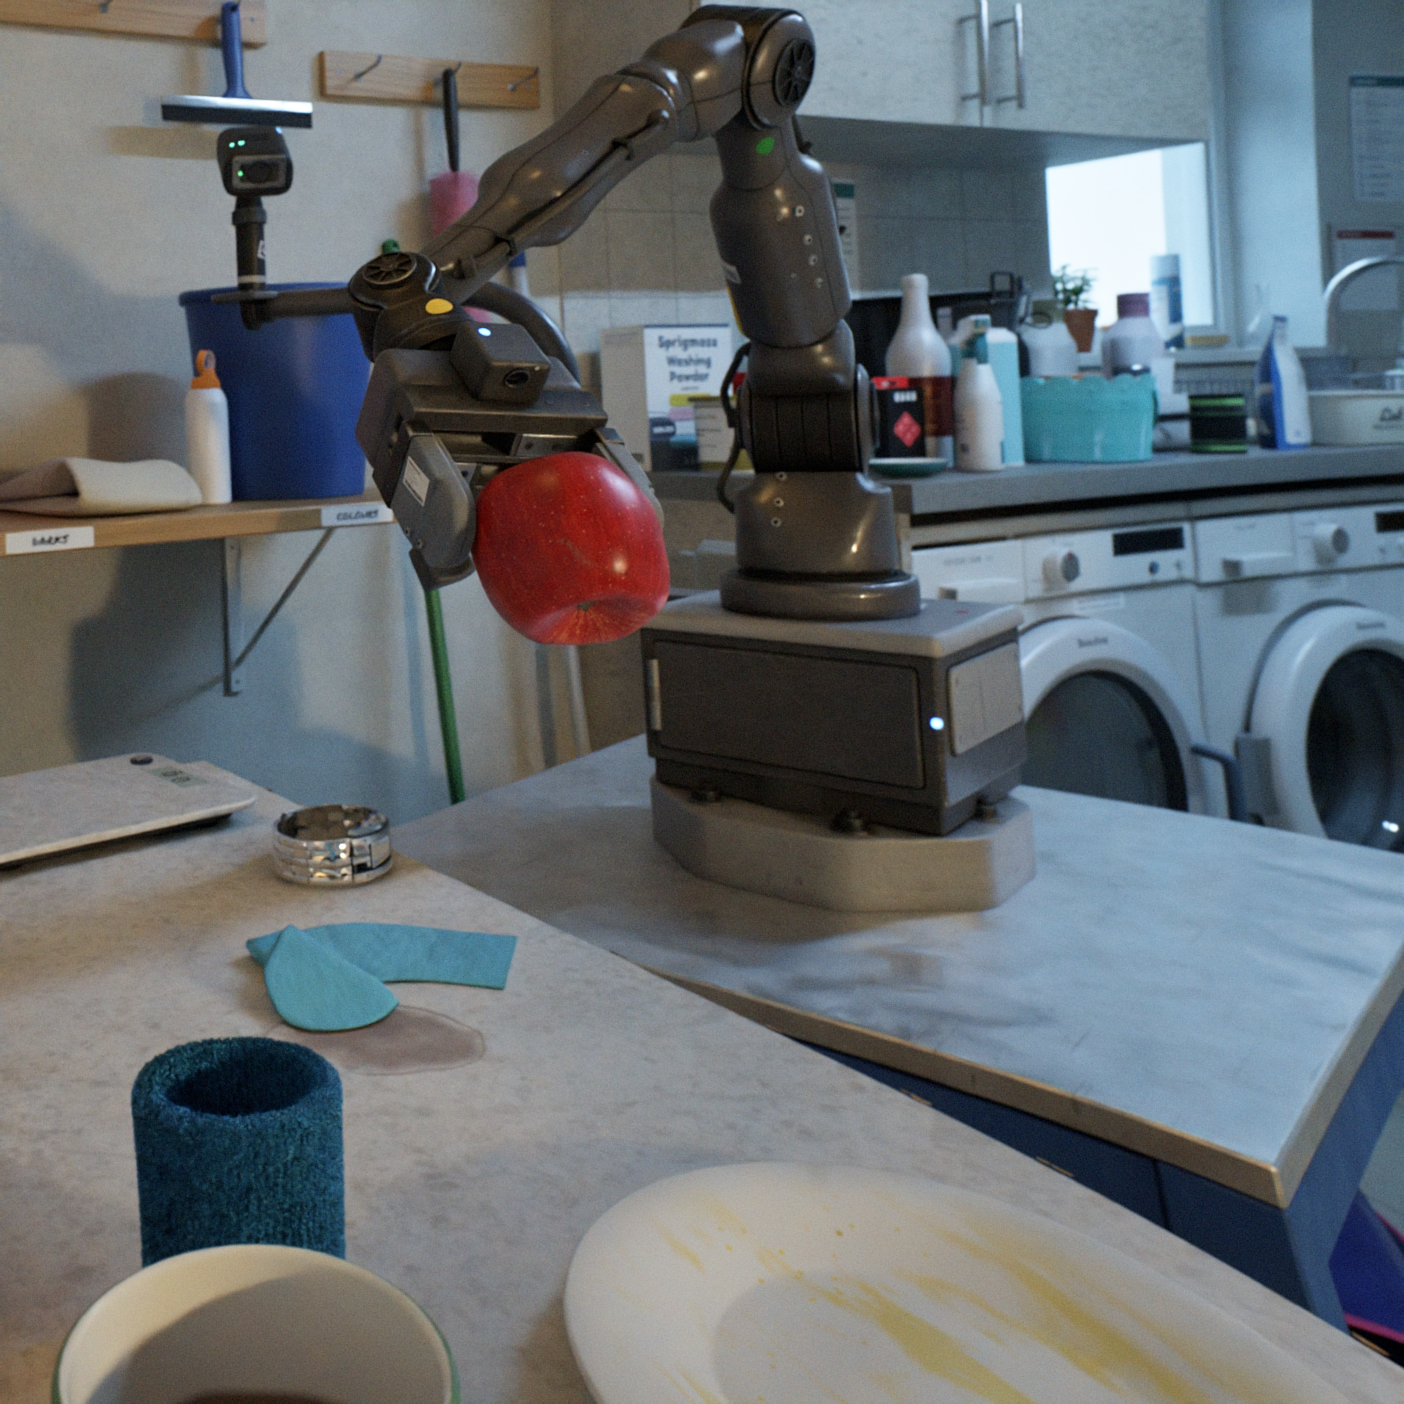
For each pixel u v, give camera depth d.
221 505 1.702
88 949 0.776
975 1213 0.487
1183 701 2.013
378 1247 0.500
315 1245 0.432
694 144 2.389
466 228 0.756
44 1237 0.514
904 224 2.734
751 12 0.844
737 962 0.845
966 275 2.805
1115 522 2.035
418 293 0.711
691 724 1.027
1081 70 2.474
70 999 0.713
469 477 0.638
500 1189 0.533
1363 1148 0.756
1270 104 3.400
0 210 1.944
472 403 0.622
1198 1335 0.443
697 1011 0.677
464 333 0.636
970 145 2.535
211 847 0.941
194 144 2.081
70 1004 0.707
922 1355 0.437
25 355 1.951
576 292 2.380
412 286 0.714
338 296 1.290
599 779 1.240
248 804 0.982
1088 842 1.047
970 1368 0.434
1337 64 3.372
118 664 1.994
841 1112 0.583
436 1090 0.608
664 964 0.845
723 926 0.901
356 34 2.215
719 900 0.946
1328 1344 0.476
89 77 2.011
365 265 0.734
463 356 0.636
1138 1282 0.459
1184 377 3.090
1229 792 1.987
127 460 2.013
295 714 2.117
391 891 0.848
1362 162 3.396
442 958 0.741
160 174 2.055
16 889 0.876
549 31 2.384
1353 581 2.268
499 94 2.311
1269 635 2.177
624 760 1.301
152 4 2.040
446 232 0.760
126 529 1.529
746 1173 0.507
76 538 1.502
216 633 2.065
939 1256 0.474
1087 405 2.081
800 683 0.971
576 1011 0.680
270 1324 0.329
